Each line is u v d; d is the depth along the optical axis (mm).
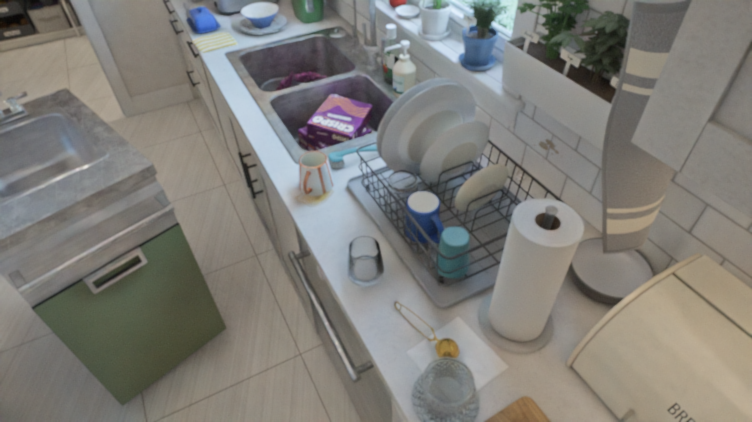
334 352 1635
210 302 1843
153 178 1424
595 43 889
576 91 918
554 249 733
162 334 1737
